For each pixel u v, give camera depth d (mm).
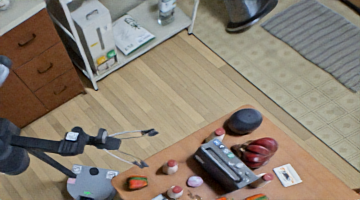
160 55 1910
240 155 955
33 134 2004
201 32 1878
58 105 1984
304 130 1631
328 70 1654
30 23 1209
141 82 1903
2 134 832
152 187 1058
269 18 1787
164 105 1838
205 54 1844
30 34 1260
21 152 838
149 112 1851
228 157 888
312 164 958
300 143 1623
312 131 1621
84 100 1969
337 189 928
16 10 1161
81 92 1974
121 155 1837
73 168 1719
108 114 1910
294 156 974
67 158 1918
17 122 1852
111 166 1837
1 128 821
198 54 1854
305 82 1679
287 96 1686
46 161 1246
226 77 1786
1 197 1965
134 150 1825
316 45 1699
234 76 1776
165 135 1800
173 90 1844
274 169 972
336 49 1670
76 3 1407
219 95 1774
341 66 1646
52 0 1467
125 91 1915
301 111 1654
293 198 951
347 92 1621
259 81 1737
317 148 1599
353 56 1642
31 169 1956
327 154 1583
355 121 1584
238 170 874
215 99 1774
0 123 825
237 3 1597
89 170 1678
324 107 1632
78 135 801
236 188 882
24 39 1269
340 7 1716
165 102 1841
